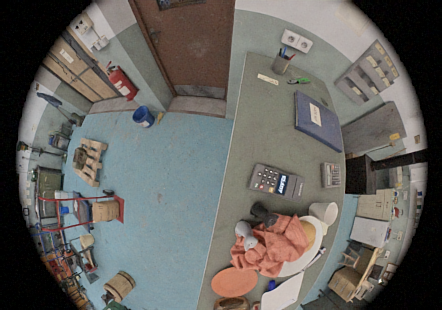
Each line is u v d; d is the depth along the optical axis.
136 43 0.443
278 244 0.201
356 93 0.346
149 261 1.008
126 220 1.115
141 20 0.282
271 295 0.230
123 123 1.388
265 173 0.303
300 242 0.193
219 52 0.731
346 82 0.351
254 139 0.351
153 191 1.215
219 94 1.354
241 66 0.615
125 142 1.326
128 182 1.221
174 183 1.242
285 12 0.165
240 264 0.263
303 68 0.461
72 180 1.140
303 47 0.307
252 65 0.429
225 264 0.273
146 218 1.144
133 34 0.351
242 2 0.171
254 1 0.153
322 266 0.249
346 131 0.777
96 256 0.857
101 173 1.222
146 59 0.664
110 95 1.395
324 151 0.352
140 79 0.767
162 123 1.382
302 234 0.193
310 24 0.166
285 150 0.347
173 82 1.185
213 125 1.383
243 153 0.342
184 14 0.340
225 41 0.607
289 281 0.244
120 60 0.472
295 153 0.346
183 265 1.034
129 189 1.204
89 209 1.075
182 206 1.195
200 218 1.175
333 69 0.339
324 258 0.259
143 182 1.230
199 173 1.270
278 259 0.201
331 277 0.837
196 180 1.255
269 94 0.391
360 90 0.312
